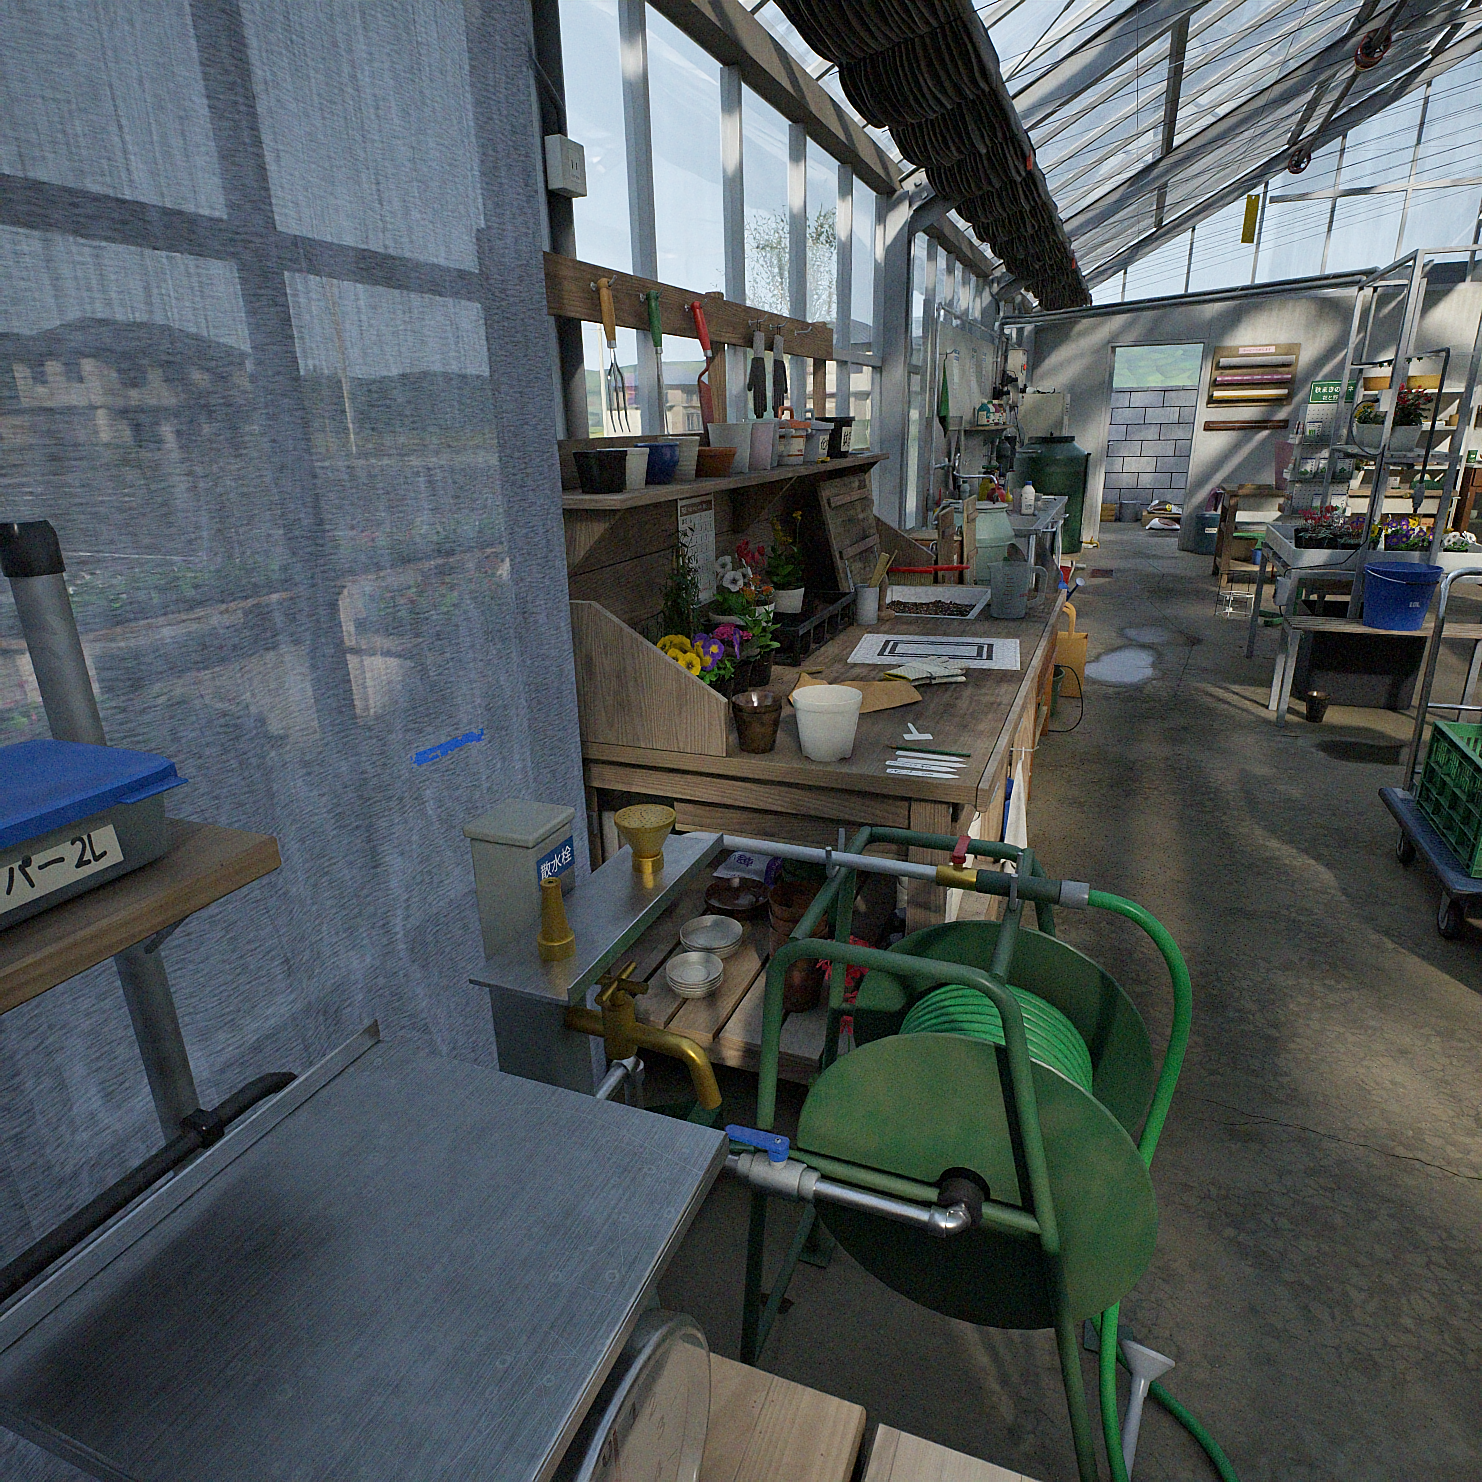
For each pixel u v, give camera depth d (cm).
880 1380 140.1
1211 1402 135.8
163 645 78.4
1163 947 105.2
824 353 309.9
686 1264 160.1
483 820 86.7
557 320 185.8
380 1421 33.2
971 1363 142.2
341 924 102.8
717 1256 161.5
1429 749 279.5
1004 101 314.8
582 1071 96.6
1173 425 1194.9
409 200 98.6
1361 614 487.1
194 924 84.4
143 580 76.0
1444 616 279.2
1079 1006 126.3
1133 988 233.7
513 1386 34.3
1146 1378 117.0
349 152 91.6
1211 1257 159.0
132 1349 36.0
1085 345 936.6
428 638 109.1
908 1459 53.2
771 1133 112.0
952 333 516.5
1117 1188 102.6
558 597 133.9
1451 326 828.0
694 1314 151.1
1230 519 740.7
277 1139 46.5
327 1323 36.9
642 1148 45.4
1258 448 909.9
